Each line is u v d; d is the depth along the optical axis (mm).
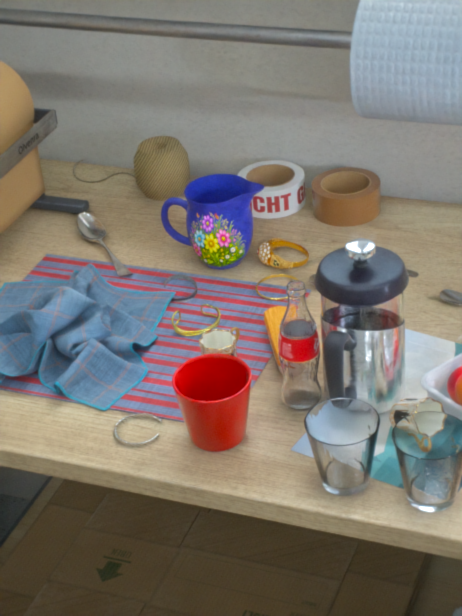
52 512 2456
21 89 2038
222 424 1599
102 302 1892
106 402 1735
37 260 2064
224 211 1927
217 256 1965
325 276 1588
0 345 1814
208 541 2345
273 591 2230
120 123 2289
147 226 2127
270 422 1676
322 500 1545
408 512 1516
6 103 2002
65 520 2434
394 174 2144
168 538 2359
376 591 2223
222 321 1875
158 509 2426
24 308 1943
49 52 2264
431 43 1785
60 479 2618
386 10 1814
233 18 2101
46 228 2148
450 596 2274
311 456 1612
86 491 2498
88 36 2218
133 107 2261
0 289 1995
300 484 1572
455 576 2312
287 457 1615
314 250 2021
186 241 2015
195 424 1607
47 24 2077
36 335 1789
